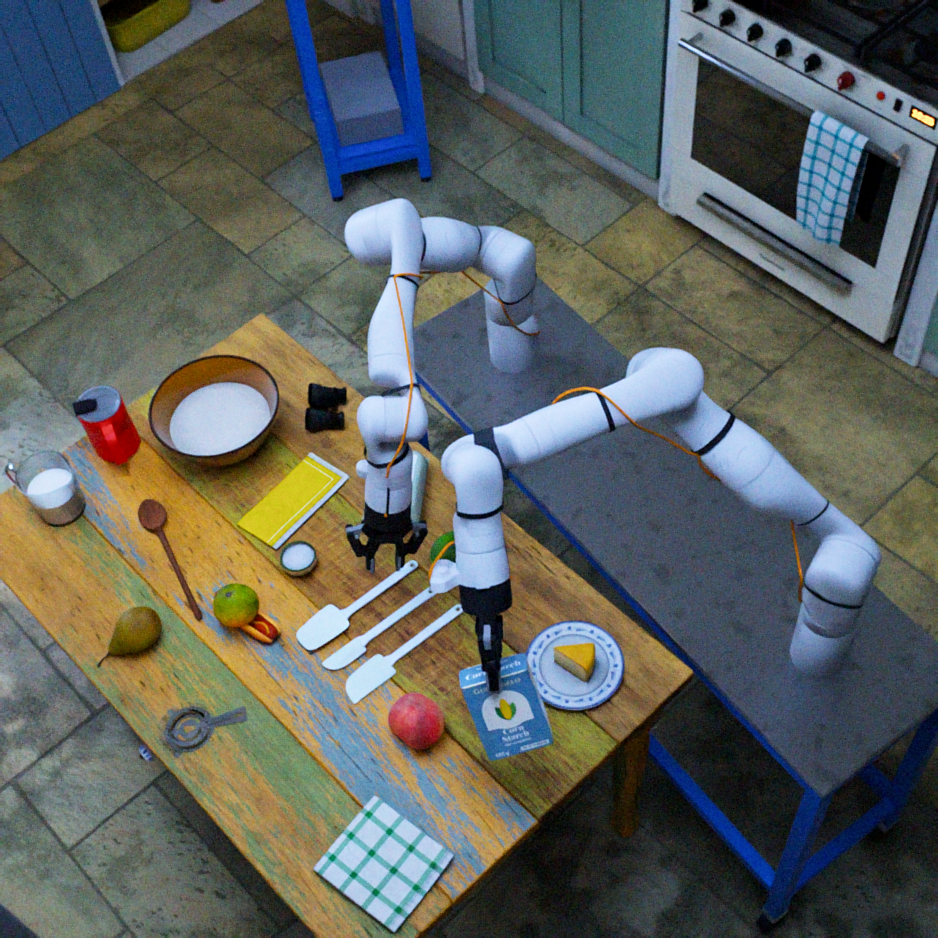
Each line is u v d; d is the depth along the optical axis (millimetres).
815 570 2041
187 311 3903
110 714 3170
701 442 1995
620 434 2597
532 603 2387
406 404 2011
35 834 3011
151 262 4029
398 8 3627
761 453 1973
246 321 3864
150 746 2278
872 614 2336
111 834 2998
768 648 2312
